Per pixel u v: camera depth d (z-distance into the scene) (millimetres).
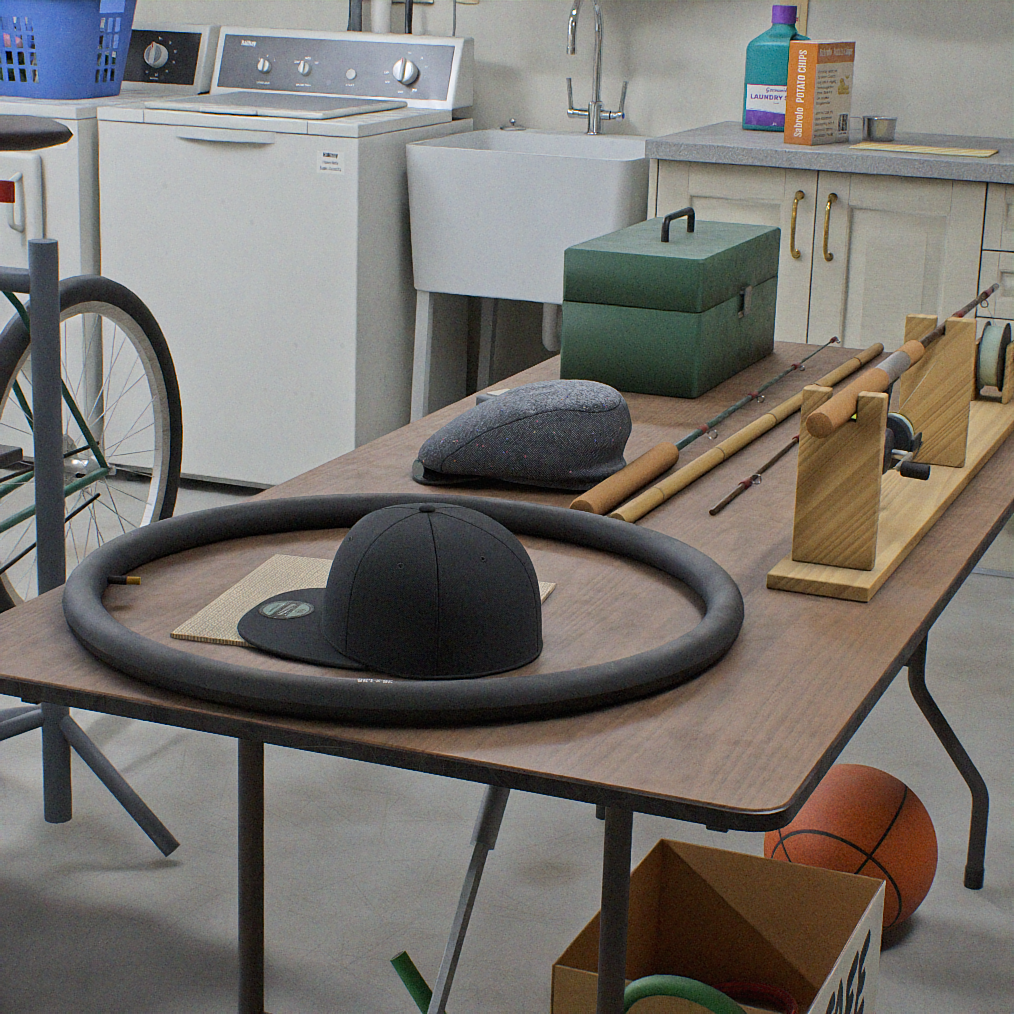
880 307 4652
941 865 3250
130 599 1979
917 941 3000
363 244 4929
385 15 5508
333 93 5419
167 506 3934
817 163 4590
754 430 2667
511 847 3267
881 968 2918
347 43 5420
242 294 5044
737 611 1905
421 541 1798
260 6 5704
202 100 5129
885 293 4641
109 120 5072
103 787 3447
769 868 2774
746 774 1609
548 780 1599
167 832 3177
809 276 4695
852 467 2063
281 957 2898
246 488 5296
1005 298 4549
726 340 3006
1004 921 3070
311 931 2975
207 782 3479
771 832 2974
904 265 4611
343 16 5619
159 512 3924
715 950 2831
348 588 1810
